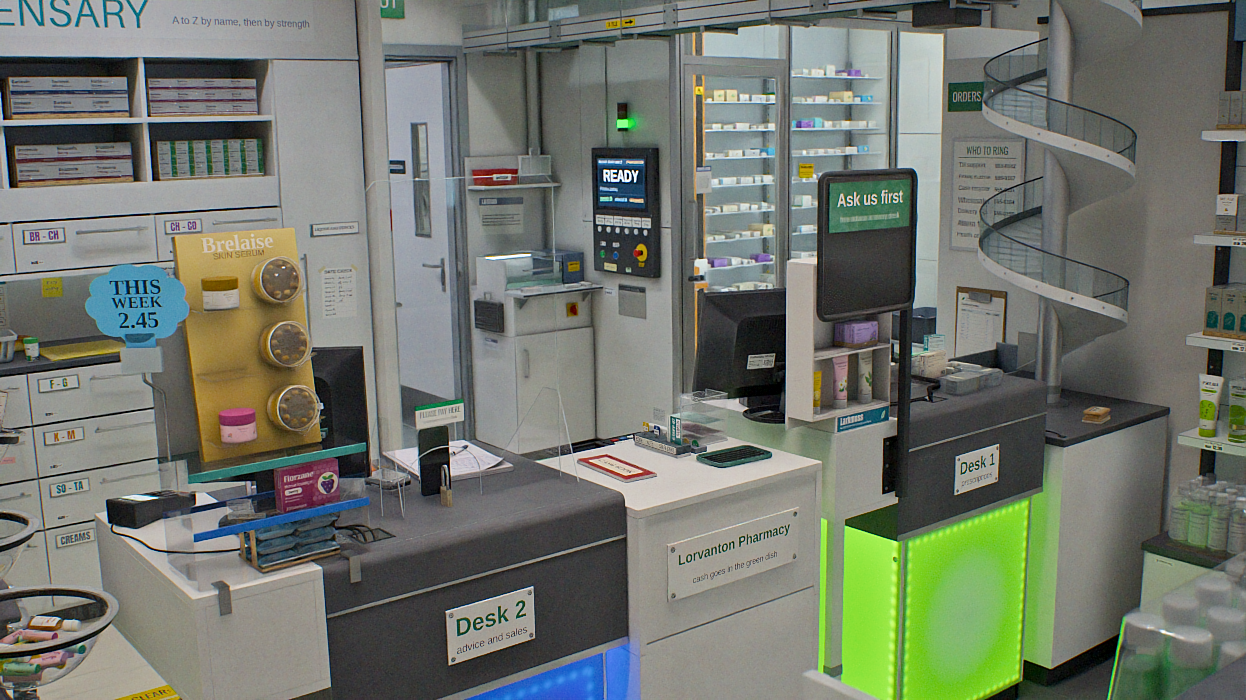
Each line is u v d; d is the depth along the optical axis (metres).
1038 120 3.903
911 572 3.281
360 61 4.757
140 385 4.395
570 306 6.426
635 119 6.034
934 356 3.629
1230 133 3.494
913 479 3.214
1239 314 3.559
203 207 4.452
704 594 2.686
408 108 6.845
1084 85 4.138
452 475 2.648
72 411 4.256
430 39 6.197
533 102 6.578
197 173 4.472
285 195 4.644
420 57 6.176
